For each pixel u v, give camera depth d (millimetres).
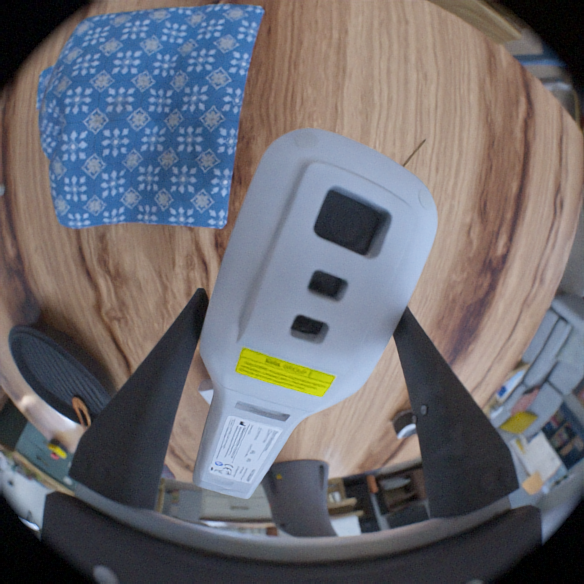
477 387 566
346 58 184
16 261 228
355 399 467
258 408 98
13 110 108
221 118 201
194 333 85
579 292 1747
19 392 390
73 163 147
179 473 626
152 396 55
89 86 114
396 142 241
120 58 119
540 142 228
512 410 1714
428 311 374
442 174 263
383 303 74
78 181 164
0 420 534
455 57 172
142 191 232
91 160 161
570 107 614
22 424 615
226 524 1105
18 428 579
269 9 141
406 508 2529
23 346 270
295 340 71
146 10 99
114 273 277
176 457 552
